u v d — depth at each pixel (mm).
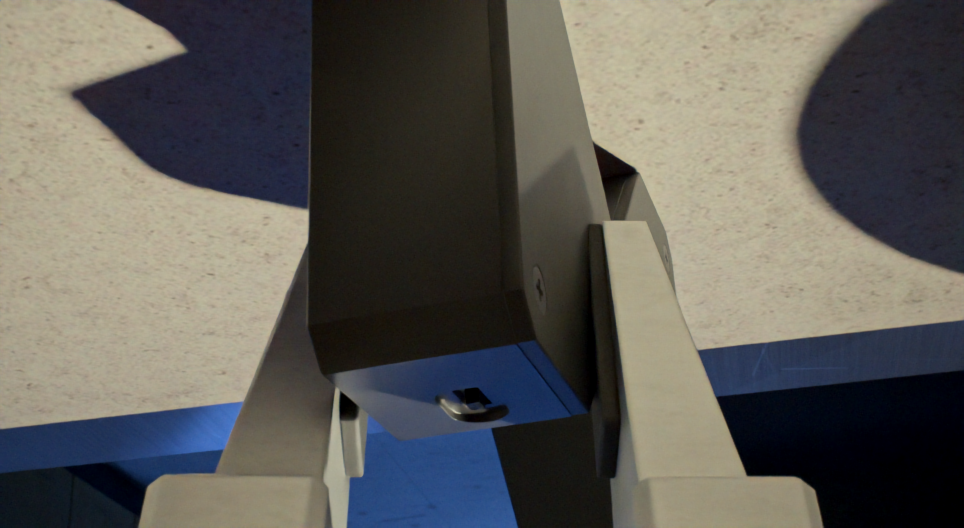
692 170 221
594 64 194
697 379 144
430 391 144
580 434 193
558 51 170
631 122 208
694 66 195
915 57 195
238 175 218
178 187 221
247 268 247
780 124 210
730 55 193
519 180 138
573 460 194
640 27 187
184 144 209
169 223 231
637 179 217
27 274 246
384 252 138
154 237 235
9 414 307
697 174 222
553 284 145
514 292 132
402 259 137
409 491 3441
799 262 252
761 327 278
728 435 136
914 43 192
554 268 147
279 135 208
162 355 280
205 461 3187
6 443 334
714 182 225
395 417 151
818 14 185
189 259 243
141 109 200
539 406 149
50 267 244
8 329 267
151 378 291
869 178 225
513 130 140
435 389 144
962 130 213
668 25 186
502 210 136
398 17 150
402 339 136
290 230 235
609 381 151
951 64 197
